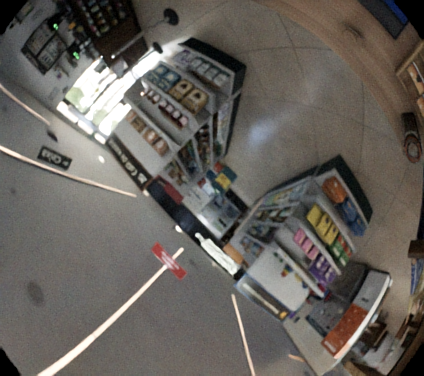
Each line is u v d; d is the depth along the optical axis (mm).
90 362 462
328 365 1142
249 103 2105
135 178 1795
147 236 3714
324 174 1524
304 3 156
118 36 1728
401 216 801
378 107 612
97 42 1481
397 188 773
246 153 3510
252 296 1620
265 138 2496
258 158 3239
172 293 2527
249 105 2142
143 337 1212
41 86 1782
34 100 1764
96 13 938
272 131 2207
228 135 3119
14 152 832
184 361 1239
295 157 2210
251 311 4758
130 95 3377
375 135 808
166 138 1559
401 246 870
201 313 2612
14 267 365
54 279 807
